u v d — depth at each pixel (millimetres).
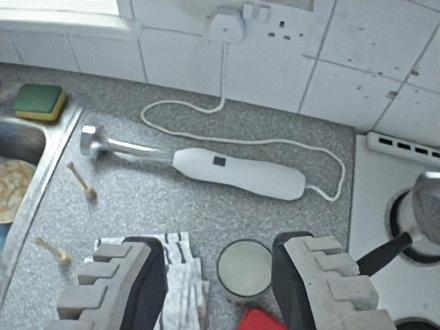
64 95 663
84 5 563
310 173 630
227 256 500
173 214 582
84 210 575
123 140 639
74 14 552
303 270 93
